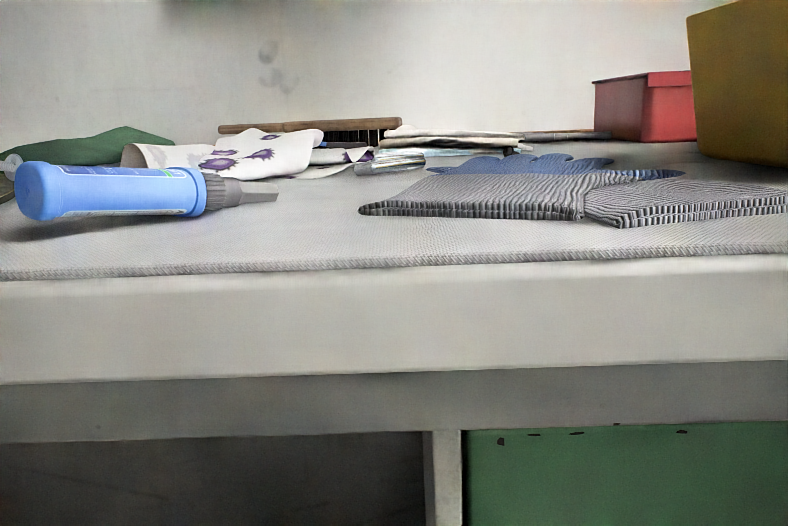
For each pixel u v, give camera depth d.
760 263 0.164
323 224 0.226
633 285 0.165
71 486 0.958
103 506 0.967
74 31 0.776
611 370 0.215
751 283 0.164
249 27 0.771
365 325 0.170
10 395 0.222
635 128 0.589
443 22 0.766
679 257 0.171
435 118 0.797
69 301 0.169
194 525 0.974
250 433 0.224
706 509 0.236
